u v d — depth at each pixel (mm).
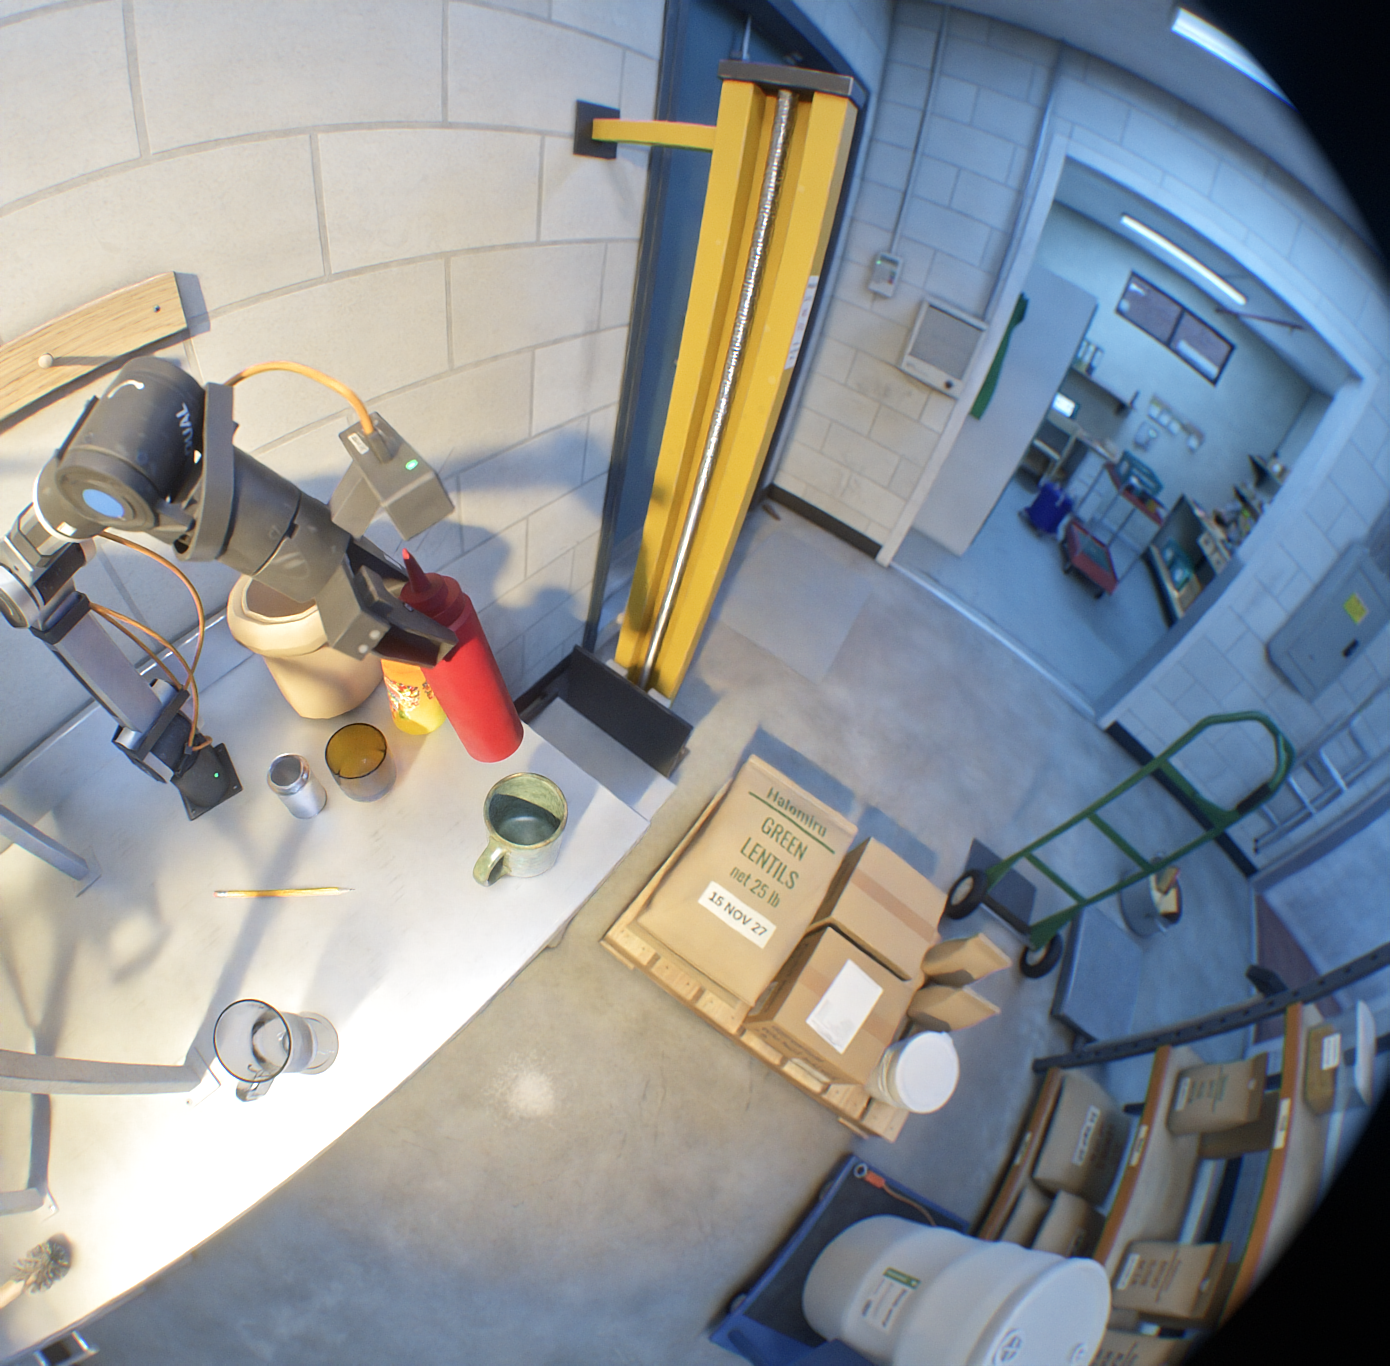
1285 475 1279
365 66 347
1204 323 1604
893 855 1165
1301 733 810
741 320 699
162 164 296
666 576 1224
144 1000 455
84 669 406
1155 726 1579
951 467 2379
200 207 360
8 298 268
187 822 606
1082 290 1266
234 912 541
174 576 620
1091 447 2917
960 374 1581
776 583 2305
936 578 2473
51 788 572
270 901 556
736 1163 958
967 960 995
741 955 1019
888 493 2255
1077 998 1021
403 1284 733
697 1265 777
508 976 526
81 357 356
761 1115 1038
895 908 1075
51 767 561
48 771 558
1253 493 1737
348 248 522
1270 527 774
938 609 2306
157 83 225
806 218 515
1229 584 1031
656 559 1144
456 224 601
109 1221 270
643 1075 1126
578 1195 922
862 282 1711
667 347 1406
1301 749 817
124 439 175
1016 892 1375
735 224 601
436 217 572
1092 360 2643
